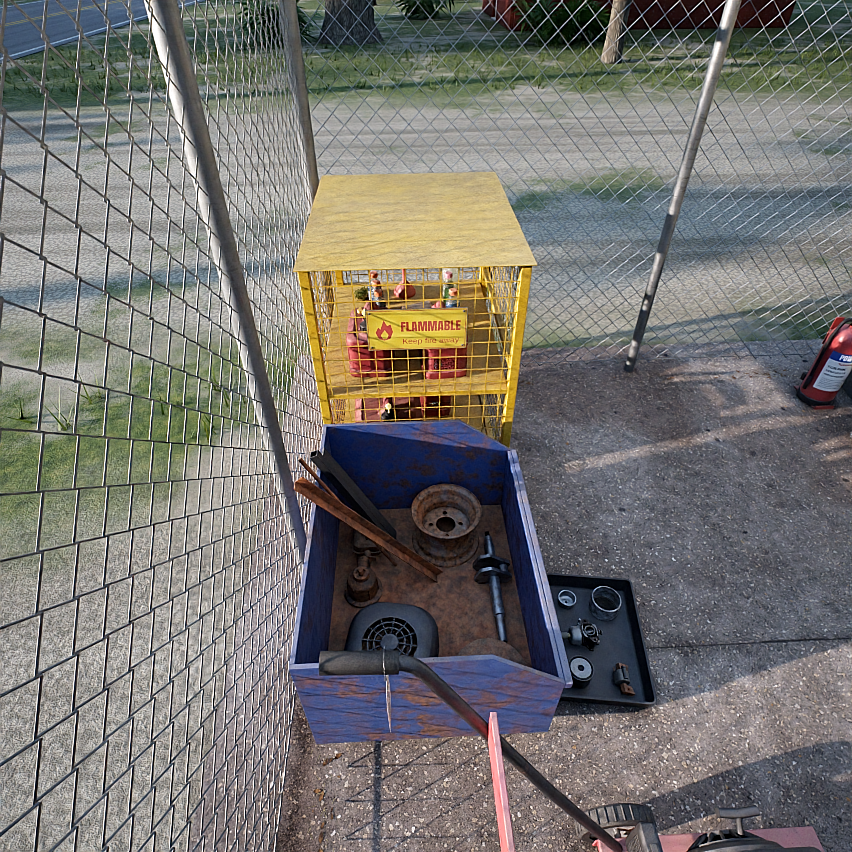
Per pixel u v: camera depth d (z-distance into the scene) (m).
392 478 1.949
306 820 1.395
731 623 1.790
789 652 1.716
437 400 2.419
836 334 2.427
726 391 2.711
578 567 1.954
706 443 2.432
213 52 10.816
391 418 1.971
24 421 2.548
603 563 1.966
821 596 1.862
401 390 1.817
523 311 1.627
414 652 1.639
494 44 11.722
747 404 2.634
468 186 2.011
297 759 1.499
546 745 1.522
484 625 1.702
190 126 0.925
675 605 1.840
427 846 1.353
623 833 1.320
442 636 1.676
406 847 1.352
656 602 1.849
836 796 1.427
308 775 1.470
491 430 2.393
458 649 1.645
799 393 2.654
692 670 1.676
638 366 2.875
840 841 1.356
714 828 1.377
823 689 1.631
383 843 1.358
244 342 1.202
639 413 2.589
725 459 2.356
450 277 2.114
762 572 1.934
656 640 1.748
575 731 1.548
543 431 2.498
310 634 1.378
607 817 1.251
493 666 1.217
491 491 2.018
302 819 1.397
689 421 2.544
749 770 1.473
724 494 2.207
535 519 2.118
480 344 2.022
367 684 1.246
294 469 2.327
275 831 1.378
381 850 1.348
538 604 1.491
